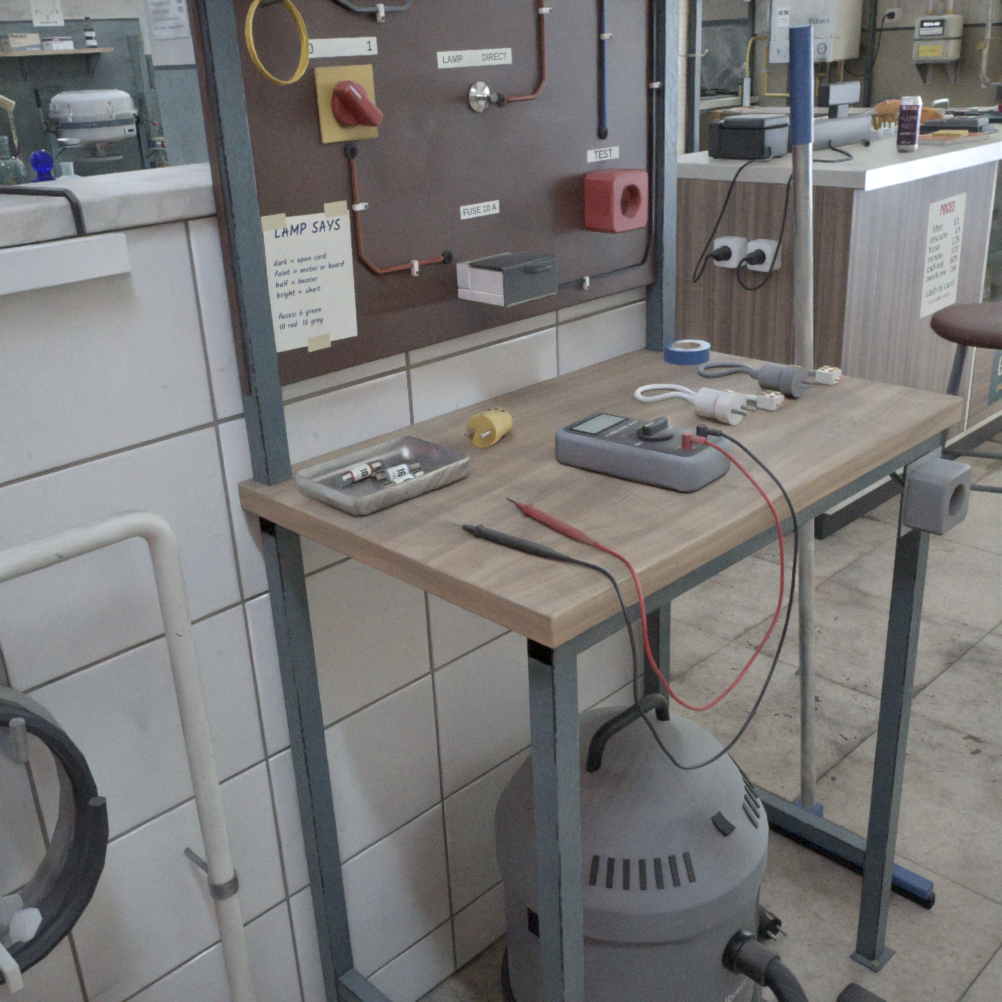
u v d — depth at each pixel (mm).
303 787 1291
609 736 1324
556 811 950
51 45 7290
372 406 1262
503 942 1683
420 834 1501
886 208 2694
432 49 1161
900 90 6293
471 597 920
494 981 1614
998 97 5865
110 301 1014
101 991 1194
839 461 1130
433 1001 1585
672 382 1413
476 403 1368
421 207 1202
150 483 1088
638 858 1267
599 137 1371
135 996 1229
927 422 1250
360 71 1101
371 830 1431
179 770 1196
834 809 1934
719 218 2796
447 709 1477
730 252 2804
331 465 1140
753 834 1340
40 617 1040
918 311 2951
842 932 1671
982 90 5980
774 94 6775
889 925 1679
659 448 1082
